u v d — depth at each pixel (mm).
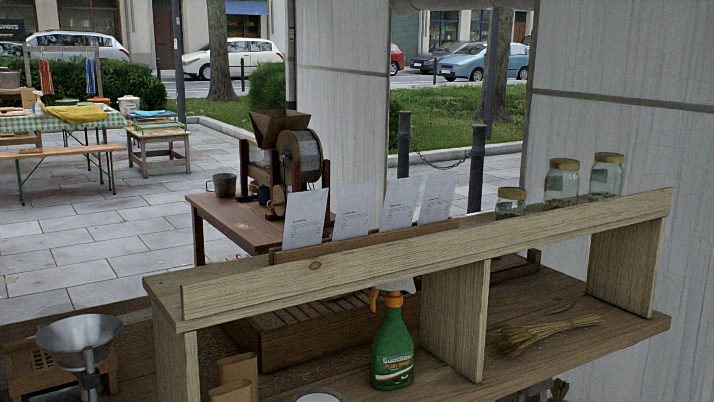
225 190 3428
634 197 1285
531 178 2285
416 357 1249
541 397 1312
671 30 1774
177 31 9247
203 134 9320
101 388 1106
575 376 2239
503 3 2276
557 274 1701
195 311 803
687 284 1827
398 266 975
